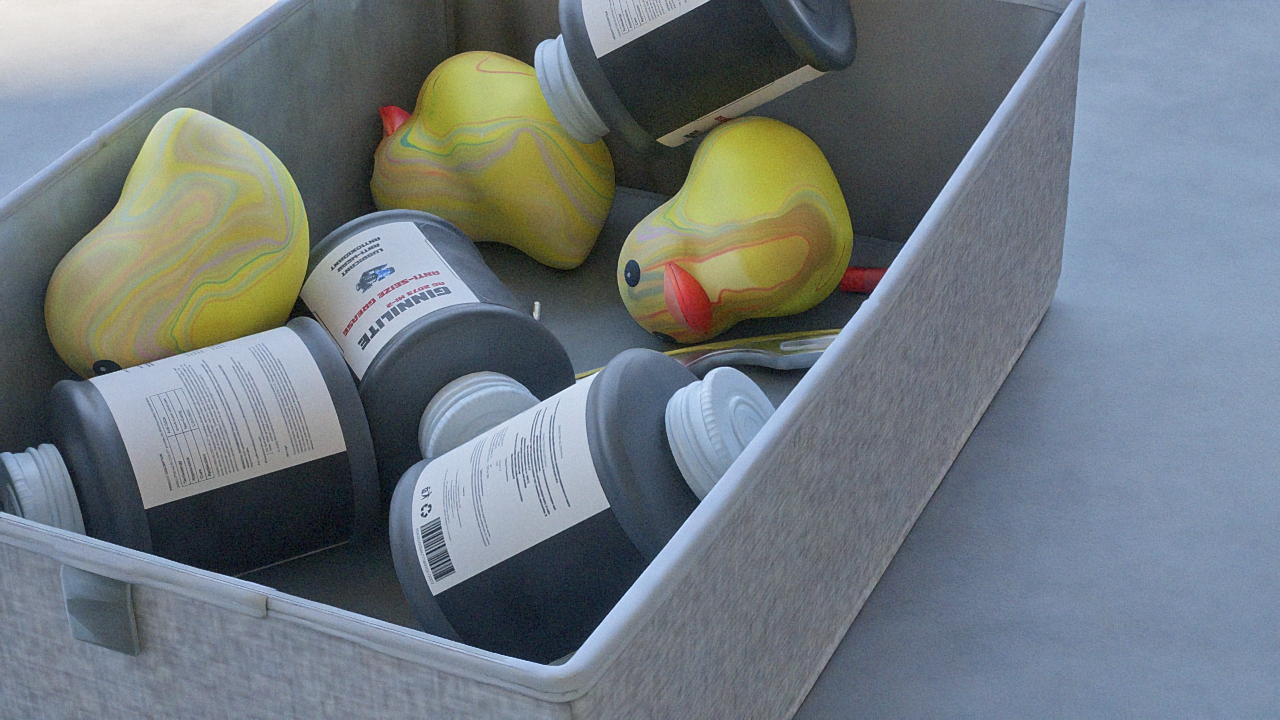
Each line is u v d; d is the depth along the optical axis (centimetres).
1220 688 91.1
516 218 111.4
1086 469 103.0
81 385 91.1
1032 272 108.8
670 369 86.1
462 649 70.5
